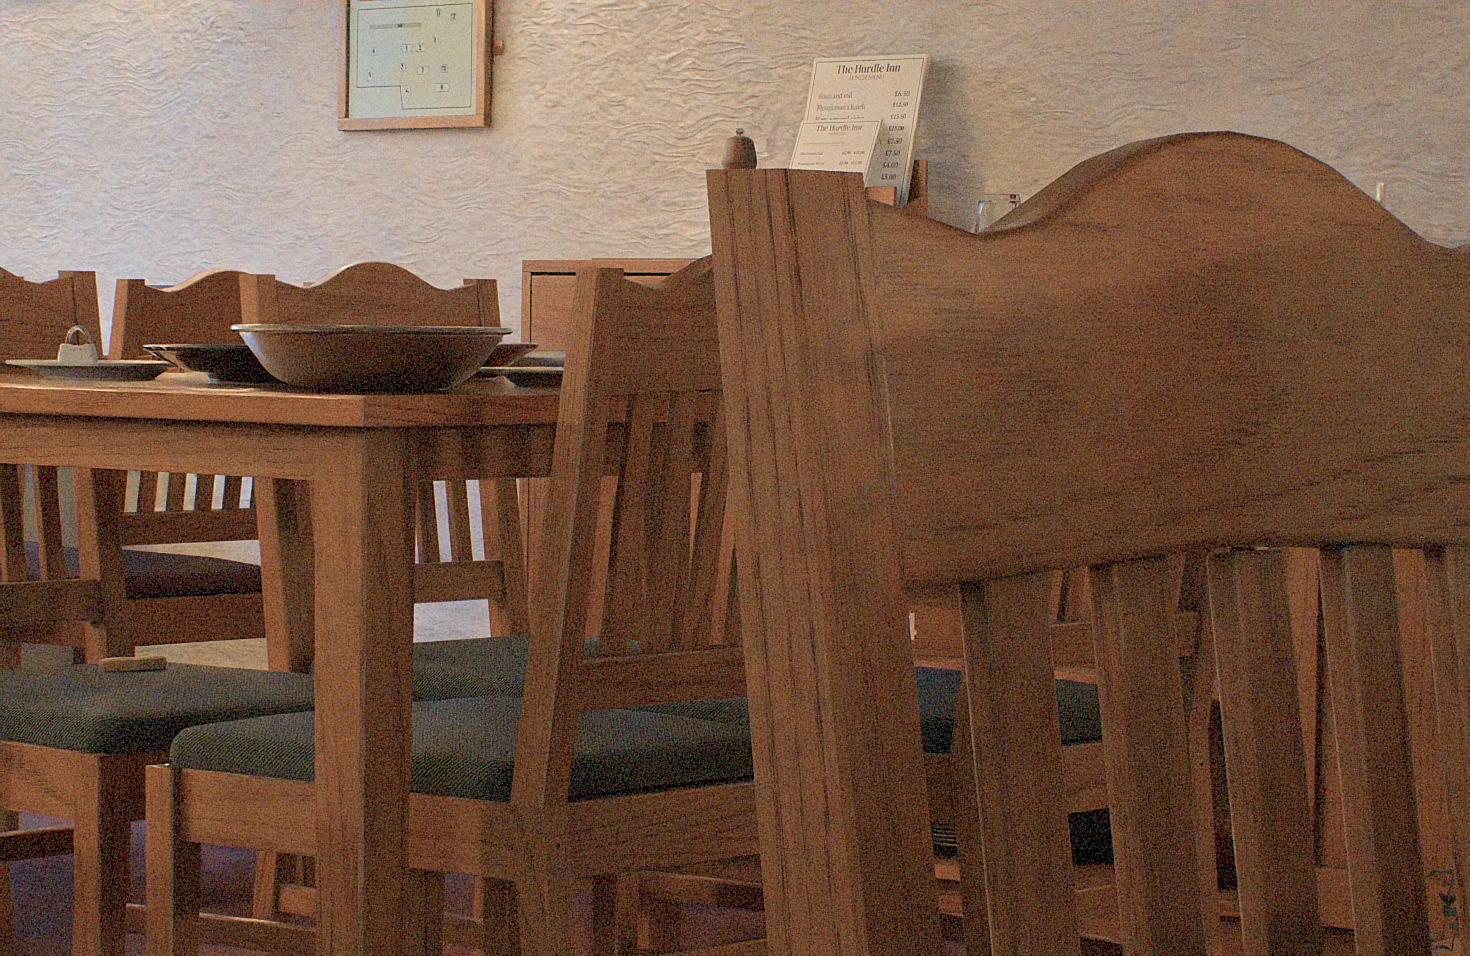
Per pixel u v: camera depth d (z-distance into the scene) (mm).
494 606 4446
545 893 3180
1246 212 1072
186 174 6863
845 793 922
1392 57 5283
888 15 5844
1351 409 1100
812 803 927
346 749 3168
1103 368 1017
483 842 3225
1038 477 992
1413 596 4747
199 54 6837
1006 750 982
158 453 3316
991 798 983
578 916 5384
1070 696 3798
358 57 6560
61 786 3552
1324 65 5352
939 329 969
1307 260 1092
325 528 3178
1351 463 1098
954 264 976
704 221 6091
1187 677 3829
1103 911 3718
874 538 938
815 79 5868
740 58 6033
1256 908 1059
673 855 3307
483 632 6416
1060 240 1009
